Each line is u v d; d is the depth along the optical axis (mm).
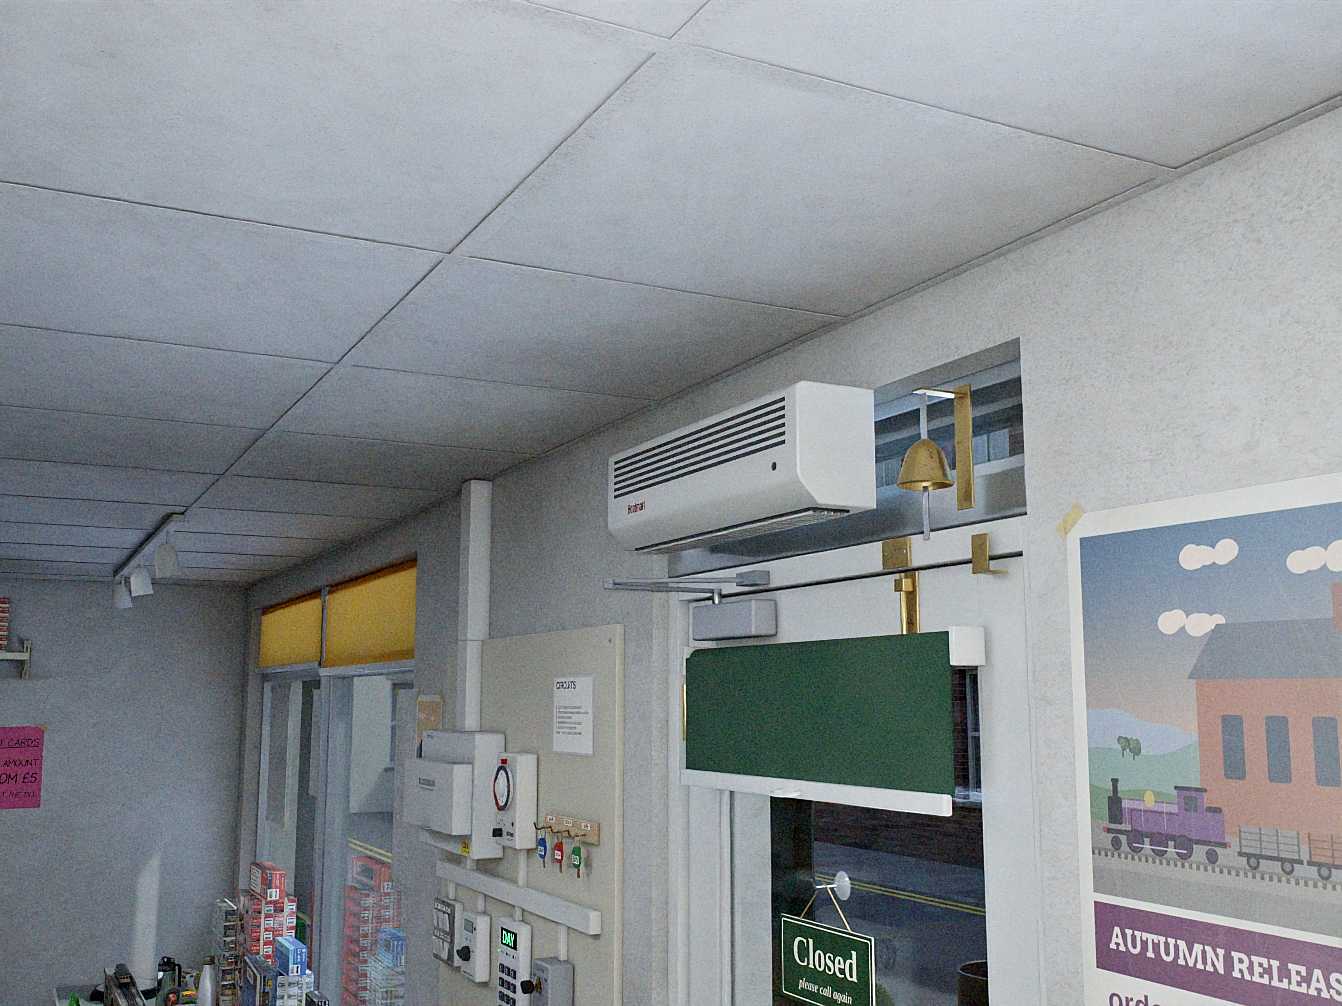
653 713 2400
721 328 1956
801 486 1774
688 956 2320
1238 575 1283
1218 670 1296
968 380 1769
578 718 2650
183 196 1446
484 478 3271
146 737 6098
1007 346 1633
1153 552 1379
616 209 1482
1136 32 1089
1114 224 1463
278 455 2965
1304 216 1246
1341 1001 1156
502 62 1142
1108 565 1434
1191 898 1306
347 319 1911
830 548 1976
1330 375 1210
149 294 1791
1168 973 1325
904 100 1208
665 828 2381
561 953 2614
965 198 1449
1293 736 1217
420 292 1775
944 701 1654
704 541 2126
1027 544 1595
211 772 6207
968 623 1713
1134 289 1430
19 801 5824
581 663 2660
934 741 1666
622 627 2526
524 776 2808
